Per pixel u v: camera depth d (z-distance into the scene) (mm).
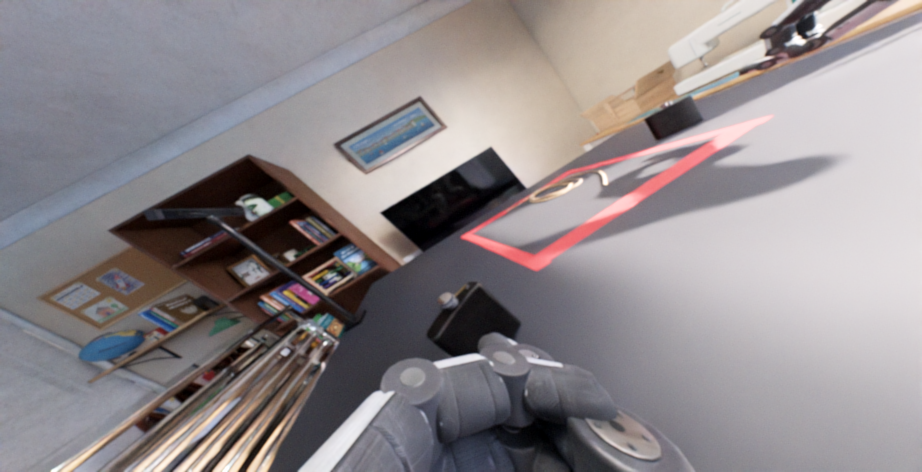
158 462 362
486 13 1239
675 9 847
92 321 1110
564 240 323
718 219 201
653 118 487
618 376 133
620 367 137
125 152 965
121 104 795
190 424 416
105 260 1075
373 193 1278
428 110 1249
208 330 1228
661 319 150
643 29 951
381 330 391
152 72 759
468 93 1290
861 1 494
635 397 120
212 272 997
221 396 475
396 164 1277
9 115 663
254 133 1121
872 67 292
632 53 1039
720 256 167
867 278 113
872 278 112
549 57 1330
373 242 1271
